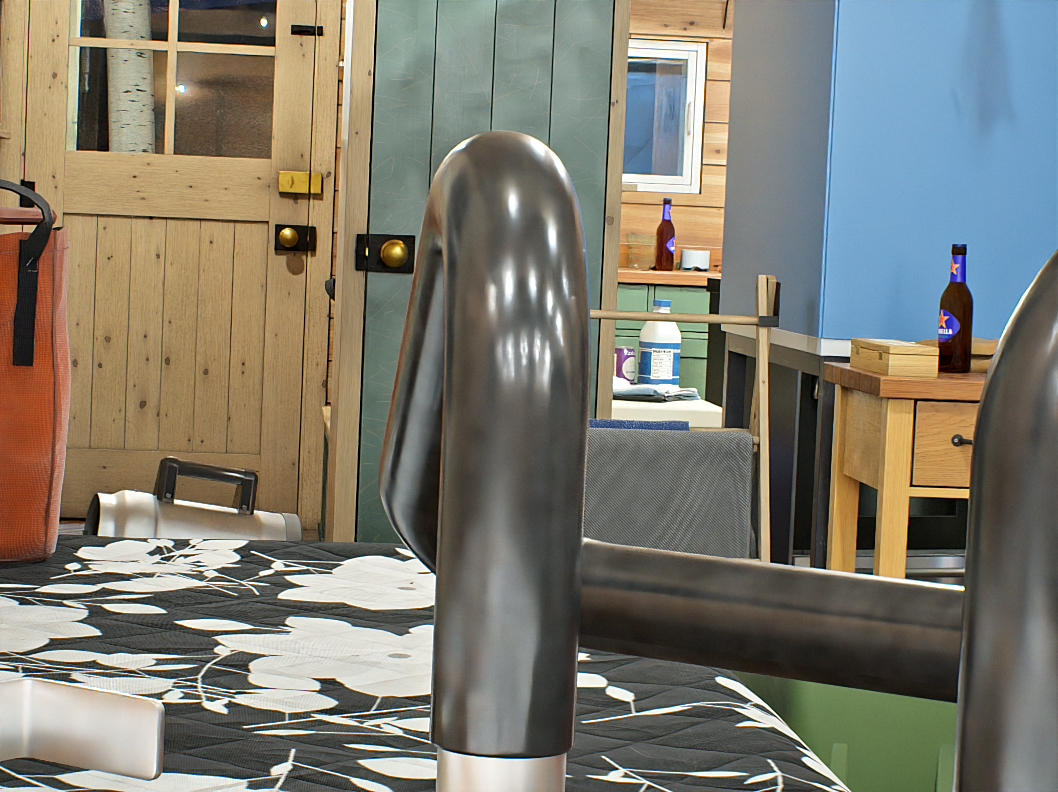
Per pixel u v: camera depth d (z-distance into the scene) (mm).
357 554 3439
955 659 652
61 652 2658
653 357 7127
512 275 521
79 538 3475
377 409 6030
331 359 8761
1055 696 455
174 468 6196
